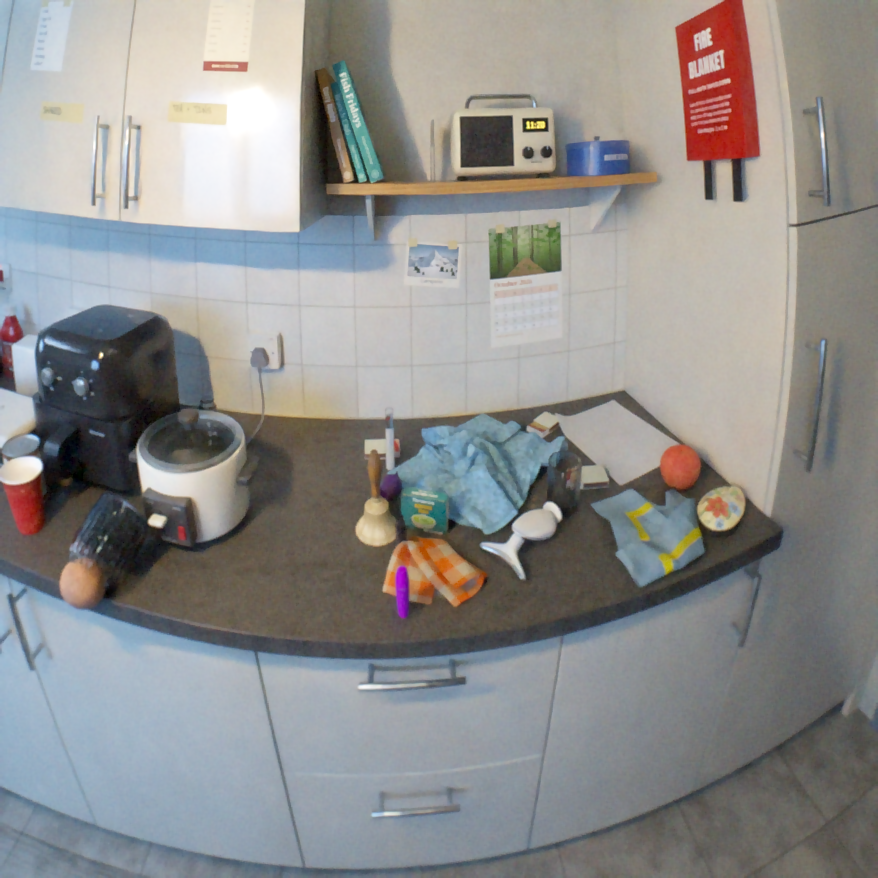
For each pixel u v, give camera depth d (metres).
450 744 0.369
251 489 0.667
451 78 1.123
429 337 1.018
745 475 0.537
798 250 0.526
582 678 0.401
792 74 0.567
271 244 1.025
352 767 0.349
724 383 0.647
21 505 0.401
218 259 1.009
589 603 0.408
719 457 0.615
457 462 0.712
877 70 0.590
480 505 0.628
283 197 0.742
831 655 0.398
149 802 0.284
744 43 0.648
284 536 0.558
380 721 0.374
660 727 0.378
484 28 1.148
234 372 0.968
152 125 0.741
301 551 0.529
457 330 1.025
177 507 0.478
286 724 0.360
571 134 1.123
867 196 0.550
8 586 0.351
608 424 0.868
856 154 0.559
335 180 1.066
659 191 0.945
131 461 0.579
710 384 0.686
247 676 0.375
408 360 1.006
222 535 0.535
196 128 0.747
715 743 0.364
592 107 1.138
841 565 0.438
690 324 0.780
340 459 0.798
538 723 0.382
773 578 0.436
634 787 0.346
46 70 0.737
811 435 0.448
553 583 0.456
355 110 0.894
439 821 0.326
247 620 0.382
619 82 1.154
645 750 0.366
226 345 0.978
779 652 0.405
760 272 0.599
